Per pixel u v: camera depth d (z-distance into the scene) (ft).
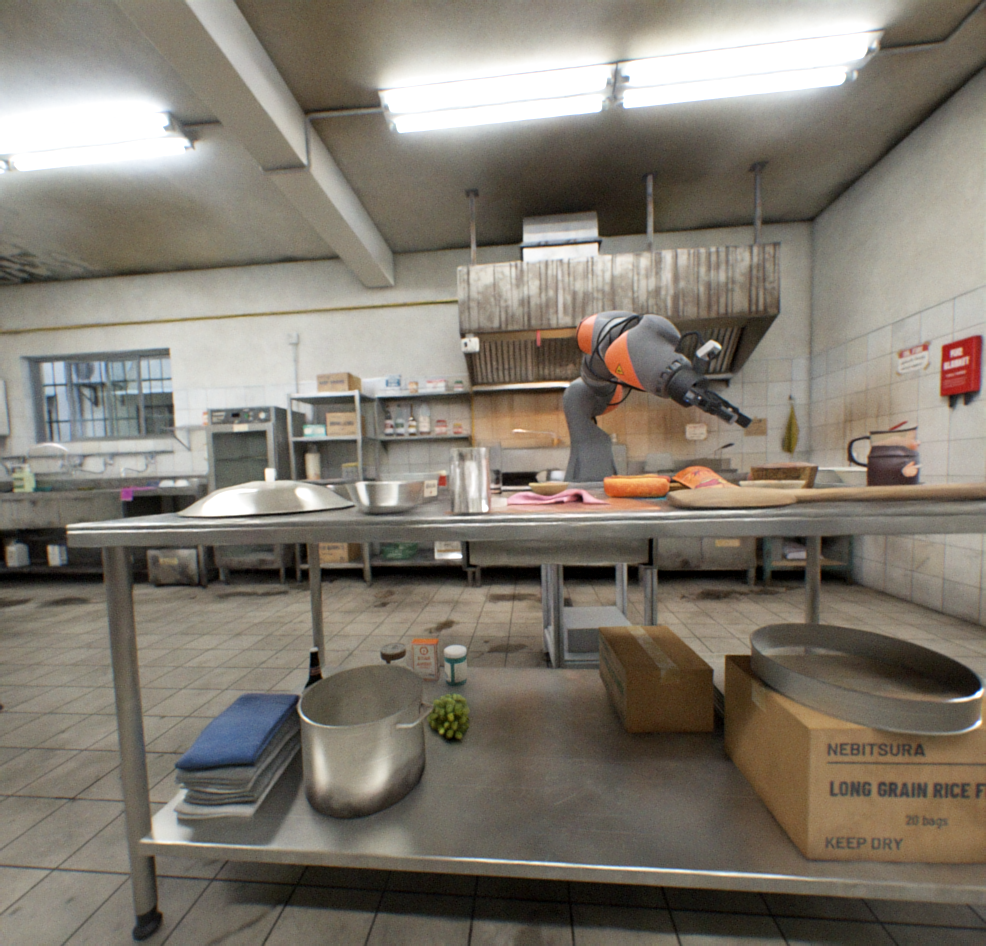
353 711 3.537
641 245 11.746
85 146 7.906
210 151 8.330
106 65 6.561
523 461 12.203
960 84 7.339
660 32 6.313
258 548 12.681
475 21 6.083
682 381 2.937
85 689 5.968
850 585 9.891
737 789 2.917
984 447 7.177
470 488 2.314
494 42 6.387
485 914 2.760
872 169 9.343
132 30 6.066
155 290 13.135
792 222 11.358
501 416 12.410
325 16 5.958
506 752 3.376
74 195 9.476
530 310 9.607
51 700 5.689
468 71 6.835
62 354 13.609
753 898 2.811
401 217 10.639
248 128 6.725
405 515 2.399
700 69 6.690
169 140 7.834
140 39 6.192
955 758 2.296
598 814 2.741
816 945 2.526
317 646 4.932
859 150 8.820
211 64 5.676
